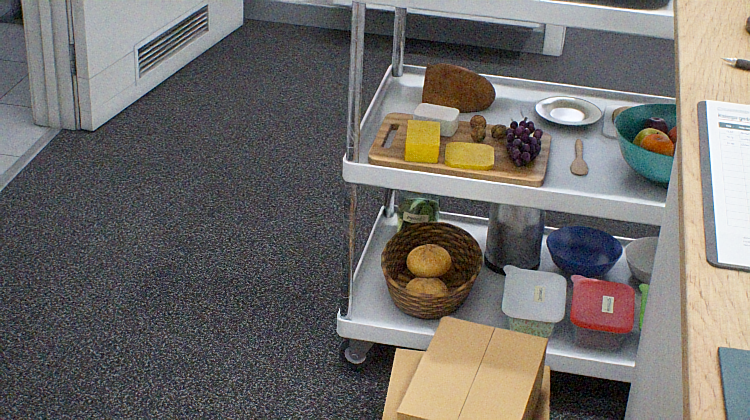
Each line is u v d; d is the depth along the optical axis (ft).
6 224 9.987
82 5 10.832
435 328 8.278
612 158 7.972
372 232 9.206
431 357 7.155
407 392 6.861
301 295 9.293
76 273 9.409
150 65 12.207
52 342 8.632
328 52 13.435
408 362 7.754
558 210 7.465
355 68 7.302
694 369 2.769
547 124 8.371
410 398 6.816
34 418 7.914
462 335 7.361
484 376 7.021
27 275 9.353
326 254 9.817
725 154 3.693
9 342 8.607
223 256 9.719
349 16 13.936
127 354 8.553
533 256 8.843
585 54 13.734
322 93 12.493
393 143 7.895
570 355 7.970
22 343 8.604
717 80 4.221
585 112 8.491
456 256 8.919
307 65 13.097
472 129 8.128
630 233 10.330
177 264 9.587
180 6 12.486
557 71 13.274
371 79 12.855
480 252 8.613
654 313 6.428
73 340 8.664
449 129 7.984
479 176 7.602
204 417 8.005
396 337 8.168
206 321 8.941
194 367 8.461
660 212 7.332
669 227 6.266
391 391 7.492
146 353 8.573
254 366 8.503
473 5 6.943
